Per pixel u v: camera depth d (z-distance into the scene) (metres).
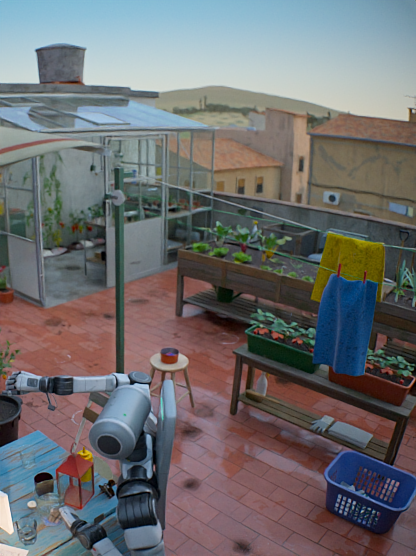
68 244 8.756
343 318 2.336
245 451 3.299
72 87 7.900
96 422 1.334
